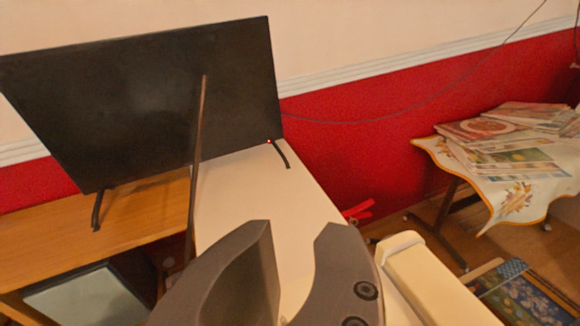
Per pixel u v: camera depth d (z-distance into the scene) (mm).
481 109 1207
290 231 503
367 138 1014
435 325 336
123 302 619
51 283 522
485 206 1451
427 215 1439
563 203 1296
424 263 400
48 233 564
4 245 547
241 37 535
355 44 773
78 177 560
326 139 933
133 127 549
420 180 1339
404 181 1285
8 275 483
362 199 1228
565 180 882
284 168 676
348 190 1148
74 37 521
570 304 637
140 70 498
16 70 430
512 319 621
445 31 878
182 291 87
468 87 1084
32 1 473
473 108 1178
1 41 485
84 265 550
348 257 99
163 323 76
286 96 765
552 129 944
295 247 471
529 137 922
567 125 967
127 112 529
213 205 586
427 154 1235
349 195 1171
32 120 475
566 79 1359
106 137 539
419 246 425
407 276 386
